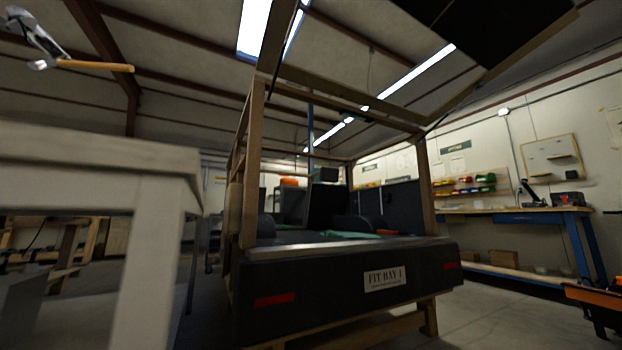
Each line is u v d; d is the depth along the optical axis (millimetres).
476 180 2793
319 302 828
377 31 3392
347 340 1056
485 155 2970
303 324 780
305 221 2226
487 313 1653
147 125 4764
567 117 2301
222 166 5372
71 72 4306
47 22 3219
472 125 3162
